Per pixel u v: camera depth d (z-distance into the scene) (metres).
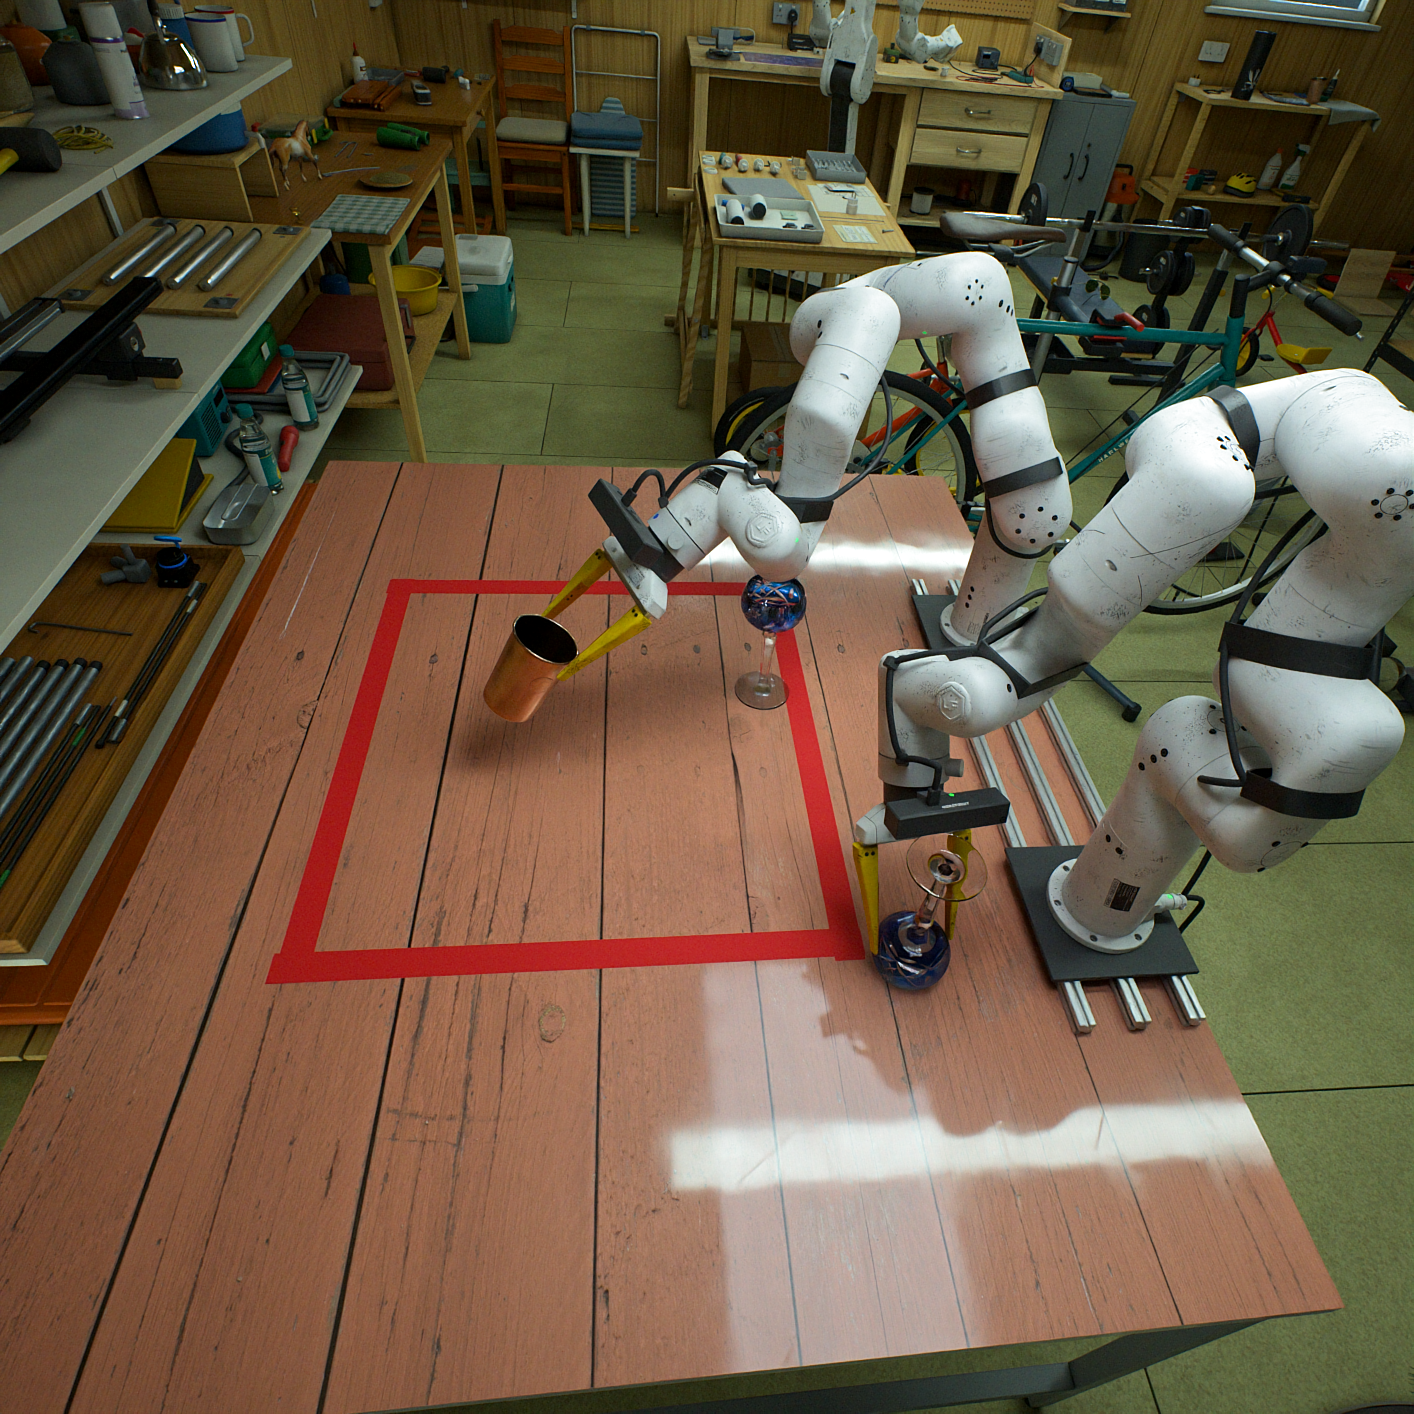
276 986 0.895
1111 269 5.371
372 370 2.813
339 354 2.585
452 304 3.422
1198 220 3.768
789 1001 0.933
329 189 2.666
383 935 0.946
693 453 3.297
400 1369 0.683
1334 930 1.996
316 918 0.953
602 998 0.917
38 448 1.482
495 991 0.912
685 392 3.500
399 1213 0.759
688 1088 0.858
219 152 2.323
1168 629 2.766
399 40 4.684
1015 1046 0.917
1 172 1.274
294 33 3.322
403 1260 0.735
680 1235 0.766
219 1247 0.730
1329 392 0.654
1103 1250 0.786
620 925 0.980
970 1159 0.832
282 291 2.051
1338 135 5.369
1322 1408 1.351
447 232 3.350
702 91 4.438
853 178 3.449
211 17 1.908
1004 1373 1.173
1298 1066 1.752
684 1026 0.903
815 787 1.149
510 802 1.089
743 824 1.096
